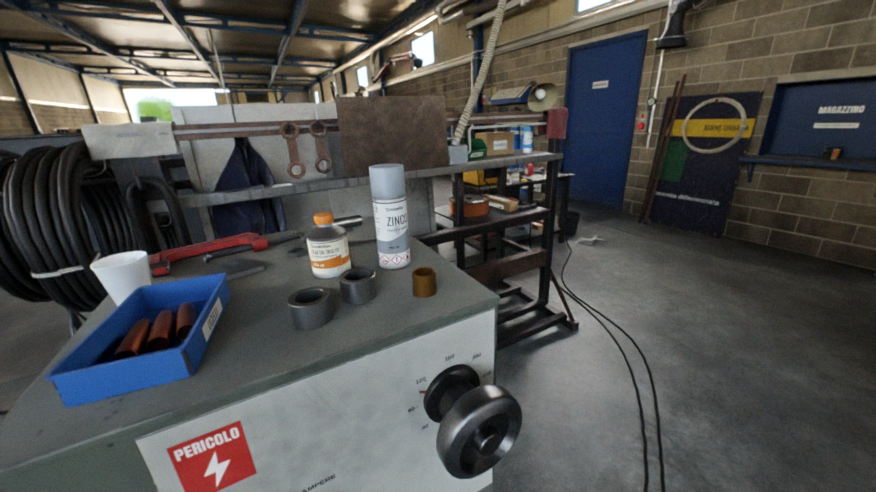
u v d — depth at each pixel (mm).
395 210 614
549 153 2240
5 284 1006
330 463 468
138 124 1209
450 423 437
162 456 357
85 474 329
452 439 427
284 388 403
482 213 2293
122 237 1433
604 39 4903
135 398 366
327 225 618
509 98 6546
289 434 424
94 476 333
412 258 702
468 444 453
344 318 499
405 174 1679
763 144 3643
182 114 1515
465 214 2273
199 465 378
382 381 473
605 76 5040
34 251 976
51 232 985
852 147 3227
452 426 433
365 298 535
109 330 442
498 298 540
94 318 527
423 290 541
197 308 540
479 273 2215
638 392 1851
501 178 2797
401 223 629
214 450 382
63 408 357
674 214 4377
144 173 1252
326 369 425
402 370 485
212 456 382
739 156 3726
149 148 1235
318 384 424
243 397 385
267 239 857
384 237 630
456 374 521
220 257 752
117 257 573
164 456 358
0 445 318
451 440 427
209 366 411
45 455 307
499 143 2275
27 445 316
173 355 378
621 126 4970
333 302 544
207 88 25309
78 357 384
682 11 3648
